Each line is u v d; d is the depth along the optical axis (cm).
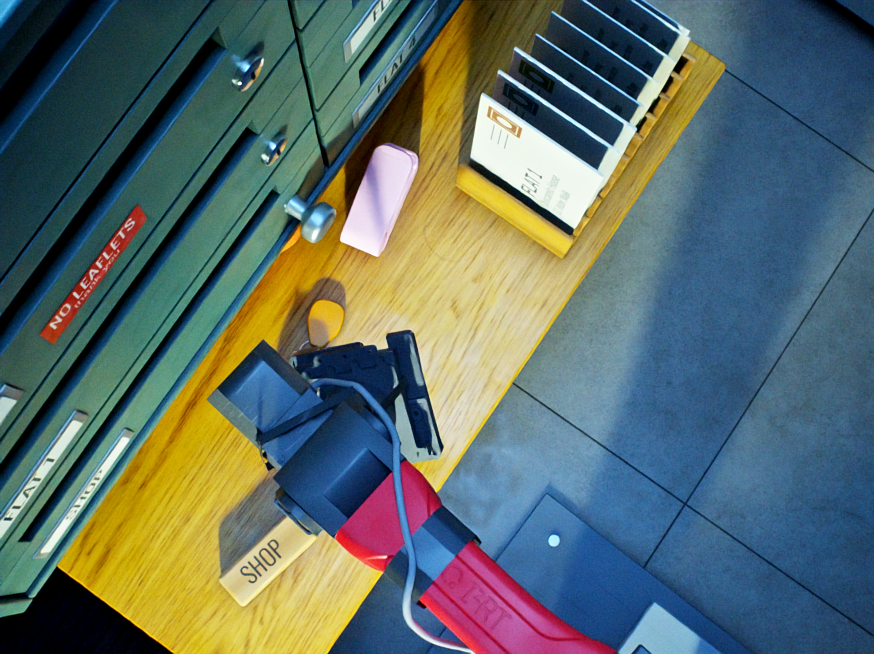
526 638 74.1
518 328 116.7
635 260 197.7
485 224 118.1
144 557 113.0
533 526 189.7
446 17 87.4
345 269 117.2
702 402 194.6
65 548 81.7
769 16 204.2
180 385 83.3
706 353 195.7
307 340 116.2
